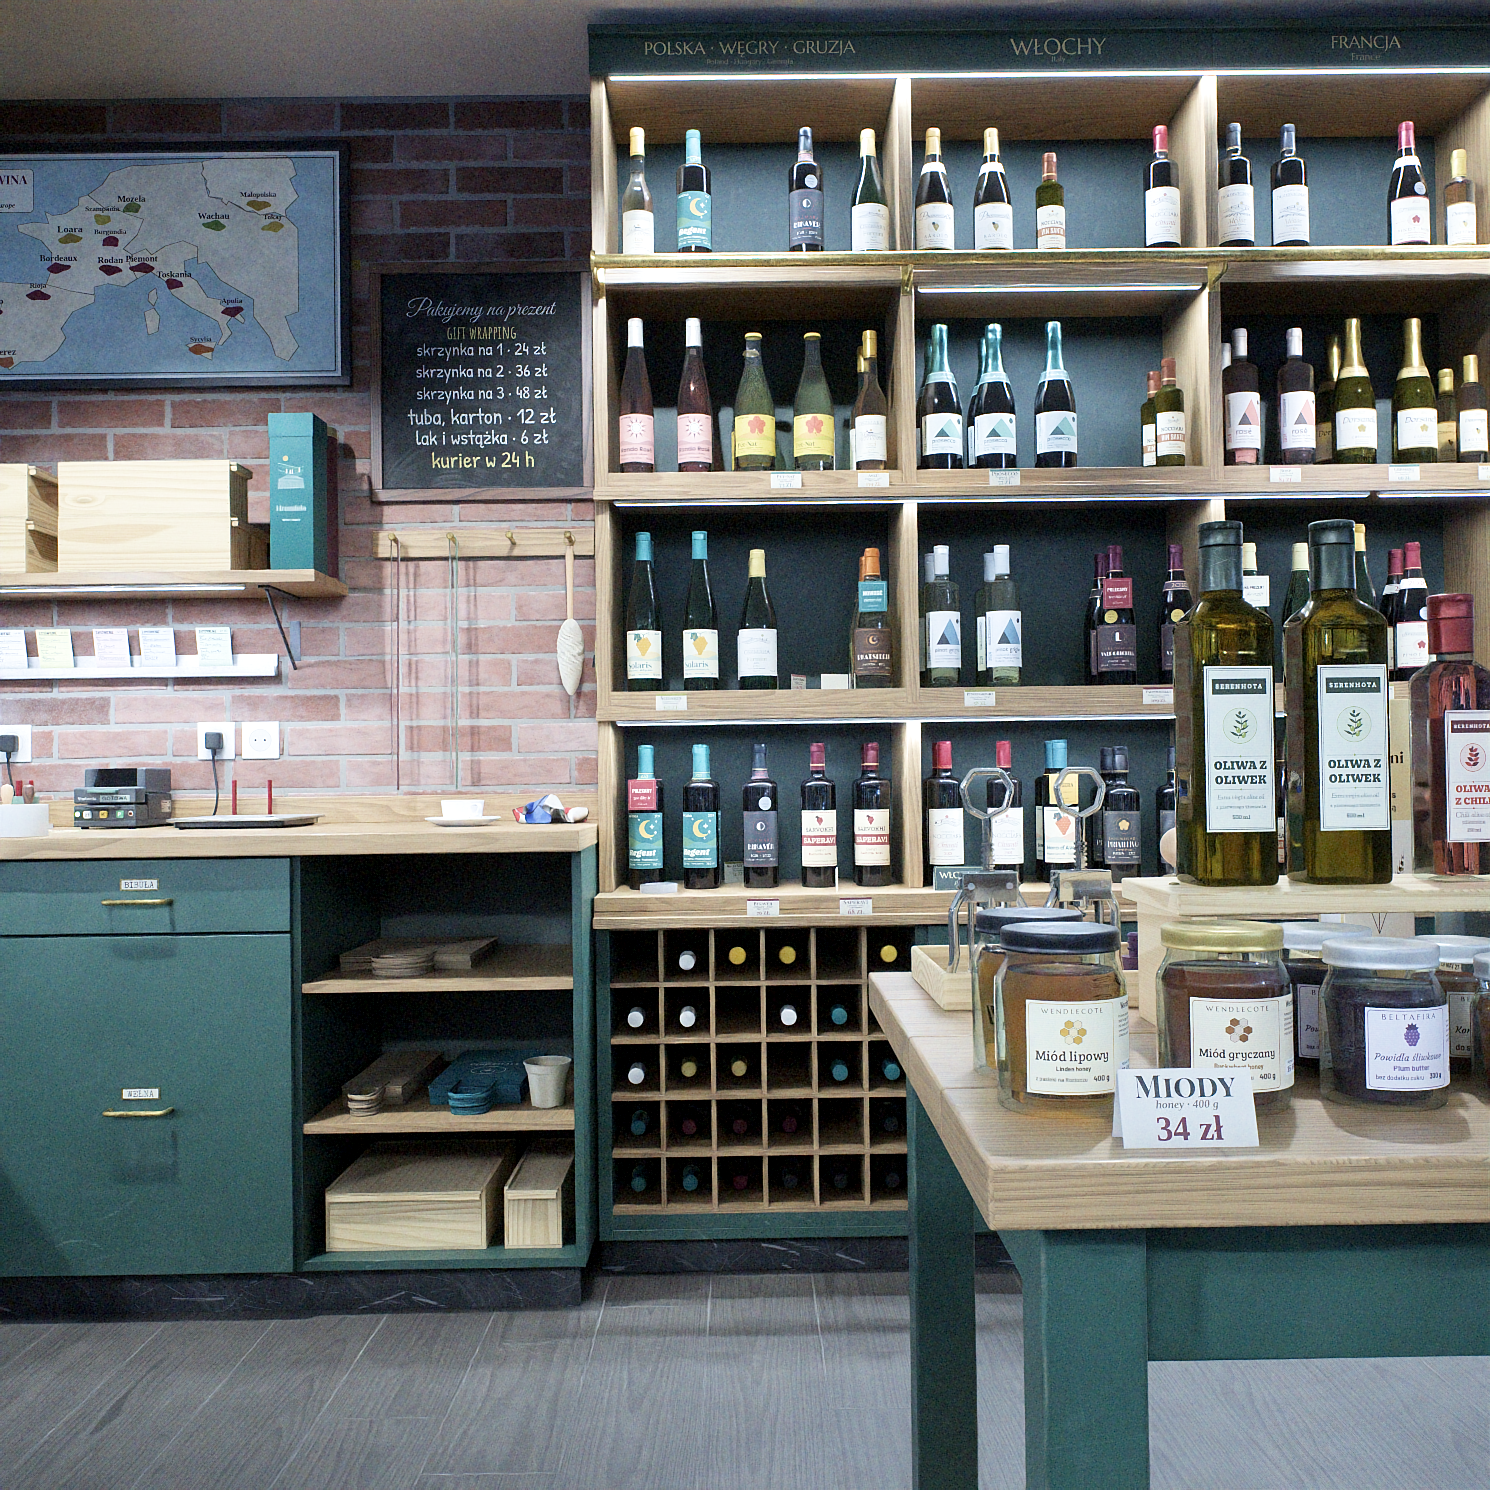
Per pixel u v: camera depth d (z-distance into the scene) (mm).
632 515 3261
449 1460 2097
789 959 2892
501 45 3061
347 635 3257
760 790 2980
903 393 2953
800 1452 2107
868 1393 2304
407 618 3259
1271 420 3277
